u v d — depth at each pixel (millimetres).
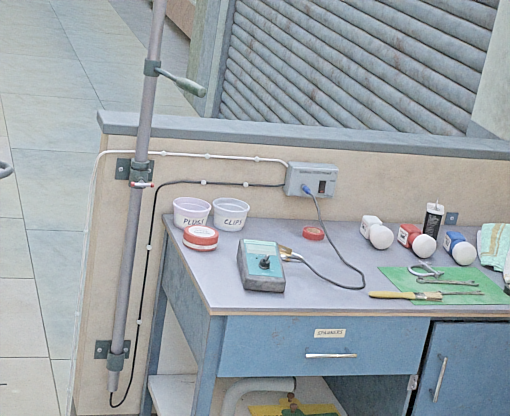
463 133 3472
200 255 2375
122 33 8670
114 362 2642
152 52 2351
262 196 2670
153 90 2389
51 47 7702
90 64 7376
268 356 2224
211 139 2561
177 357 2777
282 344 2223
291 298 2228
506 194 2903
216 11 6214
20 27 8219
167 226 2531
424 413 2435
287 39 5205
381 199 2784
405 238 2638
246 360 2211
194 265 2314
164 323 2722
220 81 6301
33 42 7766
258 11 5694
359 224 2760
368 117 4201
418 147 2752
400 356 2335
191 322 2327
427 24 3765
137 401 2809
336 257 2503
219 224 2549
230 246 2459
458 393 2442
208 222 2589
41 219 4419
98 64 7417
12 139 5417
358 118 4306
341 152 2688
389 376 2505
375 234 2580
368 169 2733
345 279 2379
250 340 2193
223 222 2541
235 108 6039
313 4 4887
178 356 2777
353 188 2743
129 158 2512
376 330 2284
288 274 2353
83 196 4772
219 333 2182
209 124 2604
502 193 2897
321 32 4748
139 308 2694
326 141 2660
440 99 3622
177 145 2541
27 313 3574
